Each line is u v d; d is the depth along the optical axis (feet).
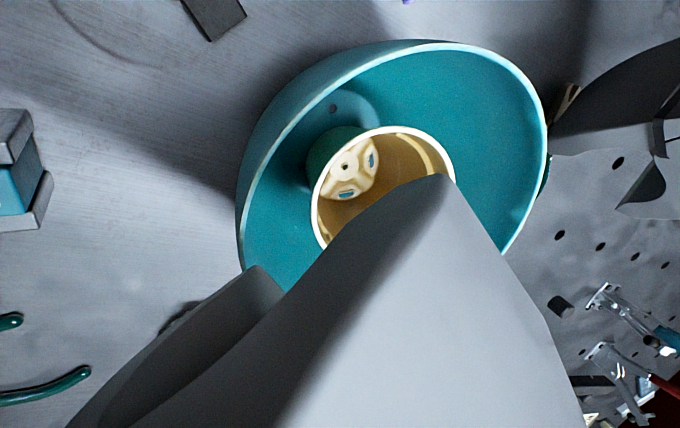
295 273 0.892
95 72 0.743
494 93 0.737
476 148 0.884
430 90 0.852
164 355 0.334
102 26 0.714
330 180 1.005
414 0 0.903
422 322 0.199
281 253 0.890
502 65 0.603
